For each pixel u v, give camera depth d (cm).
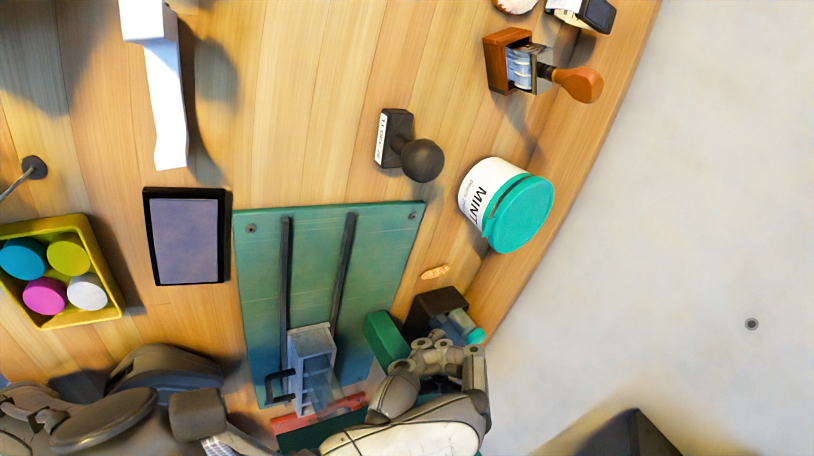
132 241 19.3
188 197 19.6
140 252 20.2
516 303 45.2
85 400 23.7
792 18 13.7
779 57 15.2
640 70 26.6
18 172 12.2
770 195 17.6
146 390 10.4
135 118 15.4
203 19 14.5
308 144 23.2
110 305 20.2
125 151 16.0
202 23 14.6
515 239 33.0
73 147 13.8
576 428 35.6
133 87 14.3
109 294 18.4
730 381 20.1
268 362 35.0
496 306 46.0
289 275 28.9
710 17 19.3
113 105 14.1
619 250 31.3
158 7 9.9
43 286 15.2
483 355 22.2
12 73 9.7
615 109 28.7
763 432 16.7
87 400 23.9
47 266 15.6
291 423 47.8
